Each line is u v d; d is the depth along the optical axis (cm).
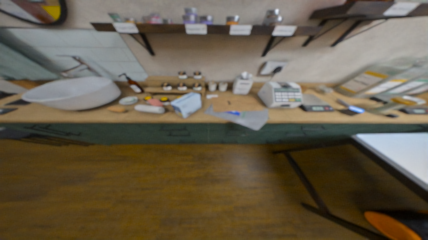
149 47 49.1
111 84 52.4
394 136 49.6
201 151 117.0
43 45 48.4
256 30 32.5
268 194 86.6
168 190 87.8
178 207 79.4
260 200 83.4
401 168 38.5
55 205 79.3
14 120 46.1
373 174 100.2
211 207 79.7
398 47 50.1
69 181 92.0
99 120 46.6
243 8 37.2
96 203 80.6
